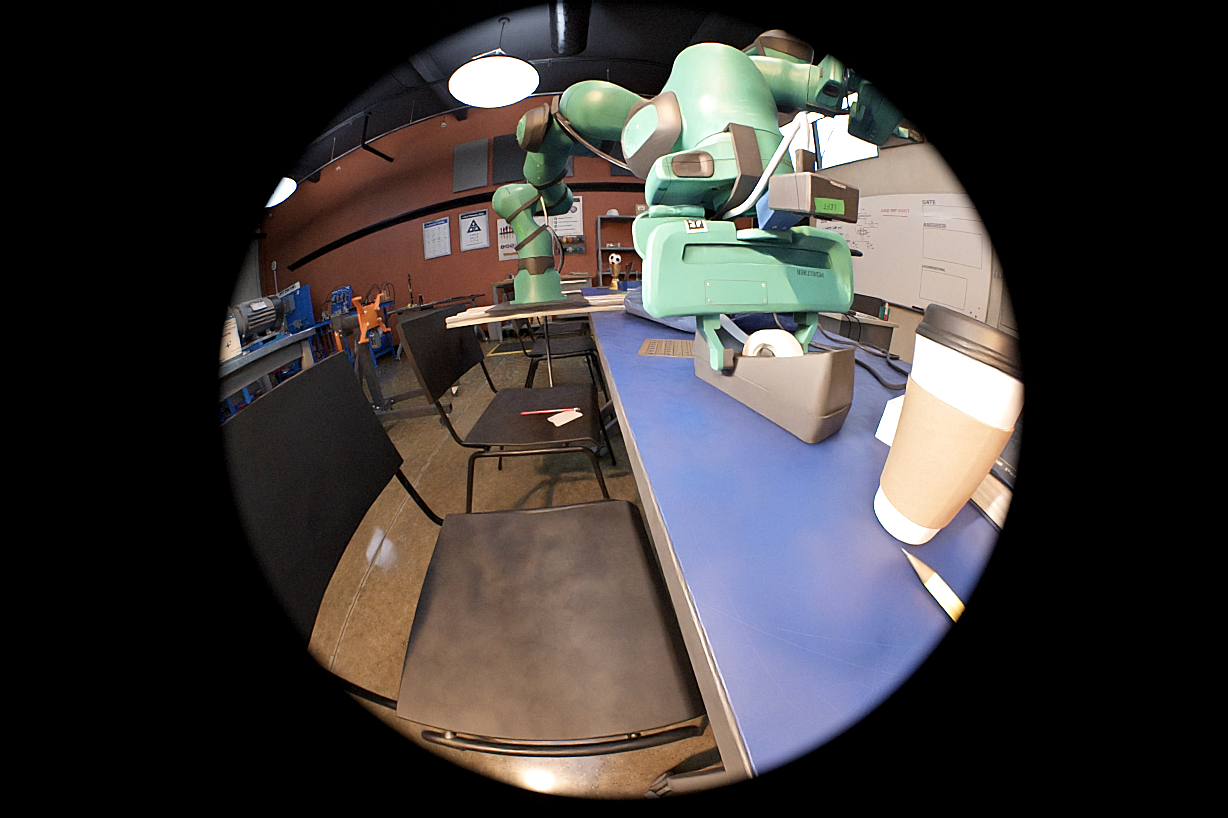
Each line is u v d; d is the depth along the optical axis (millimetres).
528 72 1337
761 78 111
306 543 164
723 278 189
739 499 128
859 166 1718
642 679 225
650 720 174
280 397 181
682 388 259
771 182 123
